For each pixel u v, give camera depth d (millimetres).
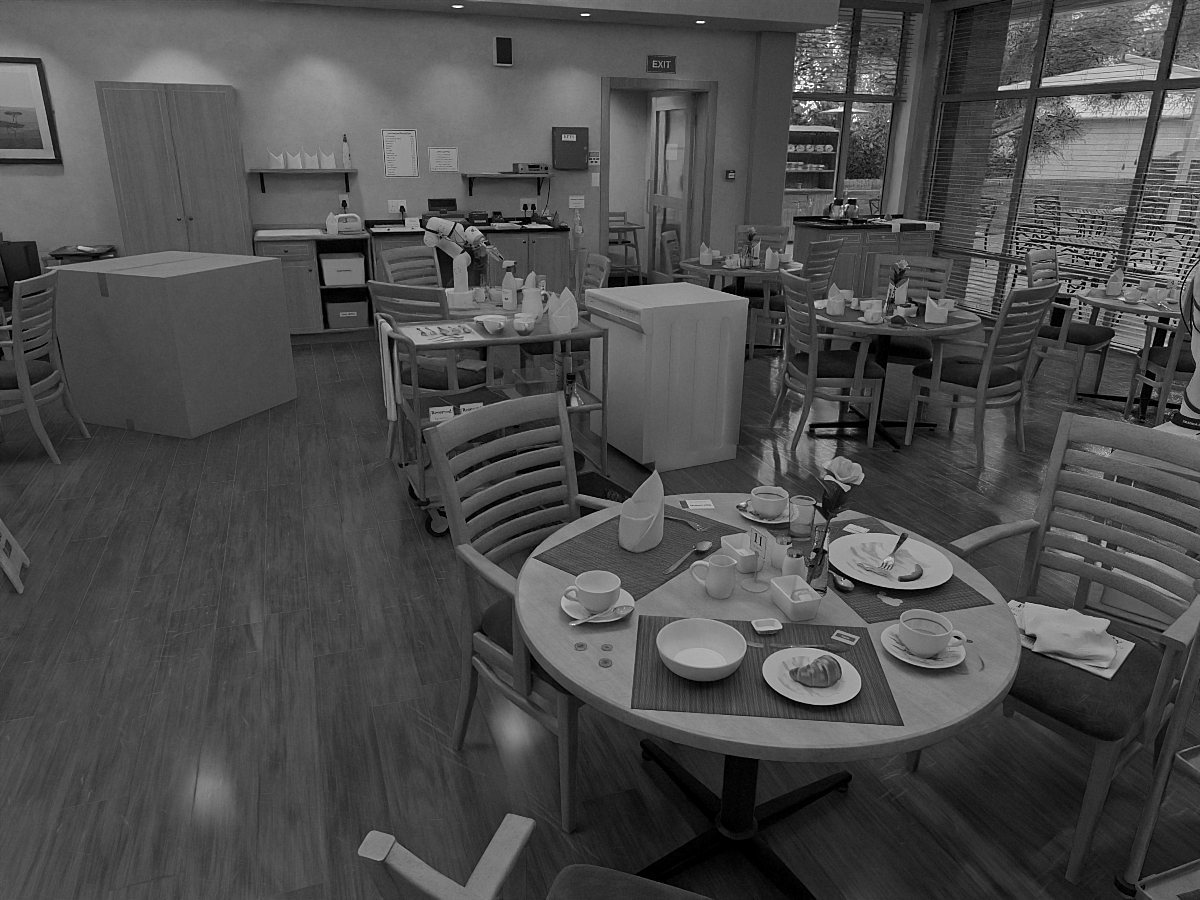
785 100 8222
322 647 2841
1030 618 2089
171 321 4572
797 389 4740
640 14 7030
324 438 4844
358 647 2844
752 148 8296
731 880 1957
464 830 2091
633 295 4369
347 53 6890
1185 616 1830
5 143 6306
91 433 4884
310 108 6930
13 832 2070
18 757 2321
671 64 7822
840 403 5155
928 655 1537
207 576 3296
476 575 2174
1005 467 4518
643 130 9777
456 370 4255
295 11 6670
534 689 2028
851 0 8207
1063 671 1931
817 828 2109
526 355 5246
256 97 6772
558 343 5063
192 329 4712
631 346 4240
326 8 6736
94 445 4693
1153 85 6651
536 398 2321
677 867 1927
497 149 7543
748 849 1968
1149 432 2097
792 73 8155
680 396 4302
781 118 8270
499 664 2119
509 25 7240
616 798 2199
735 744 1336
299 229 7127
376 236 6895
